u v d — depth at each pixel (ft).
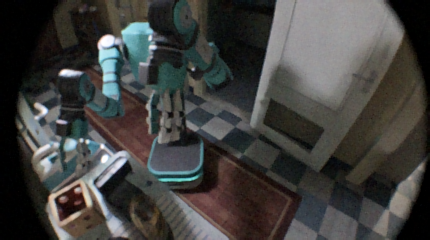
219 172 5.493
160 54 1.016
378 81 3.447
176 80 1.089
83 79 1.341
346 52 3.677
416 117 3.498
